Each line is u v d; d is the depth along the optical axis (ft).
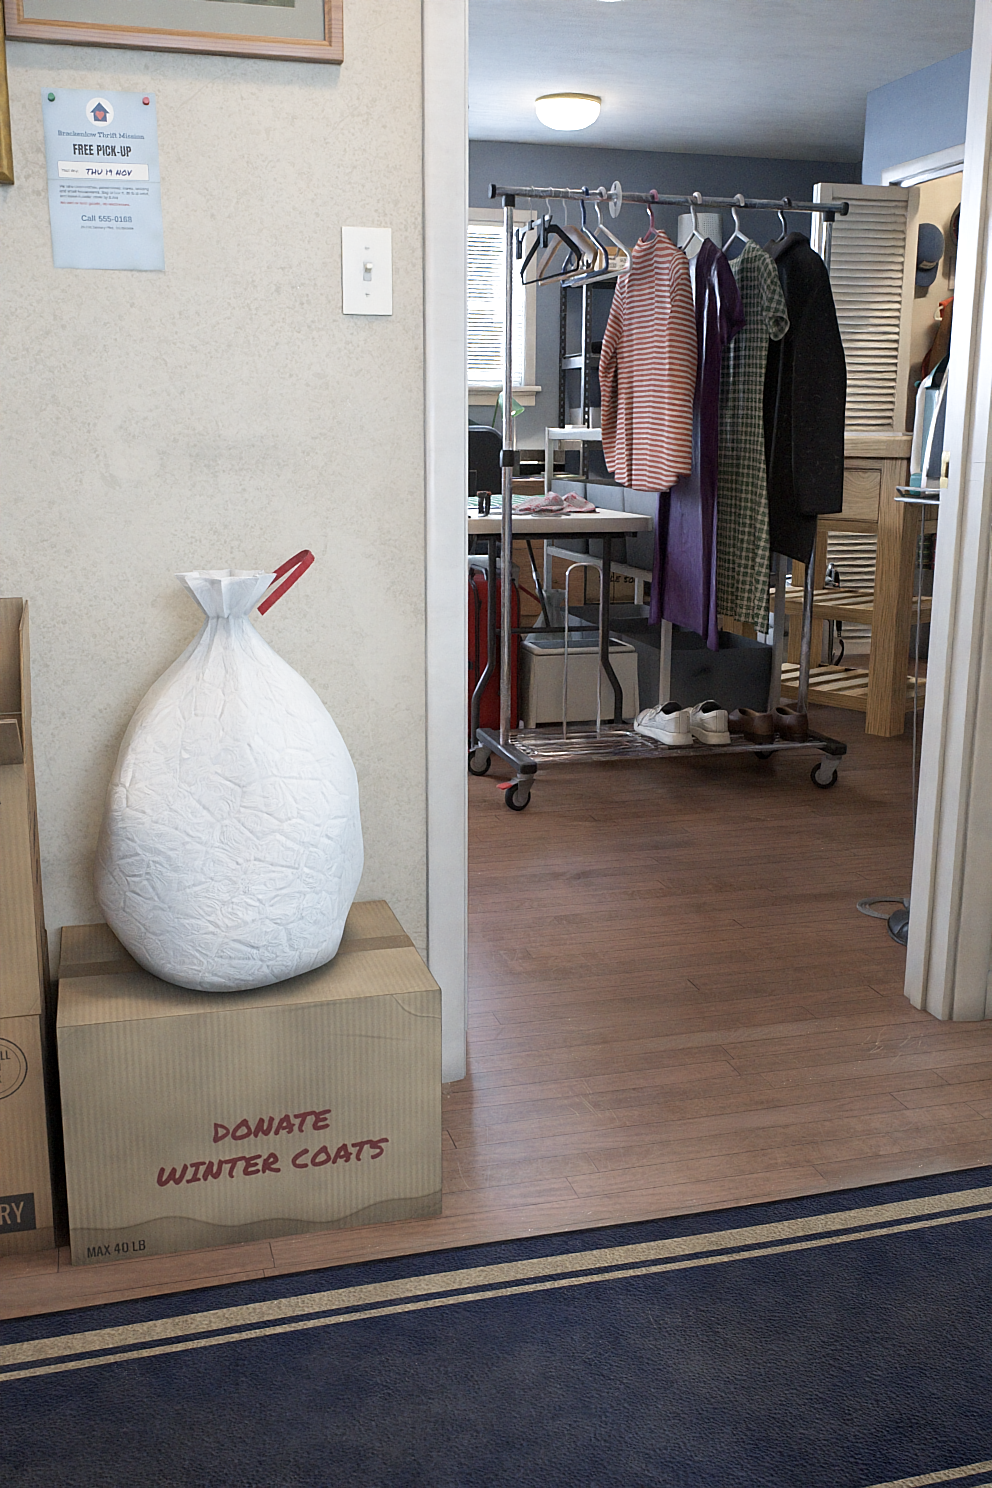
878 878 10.666
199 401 6.312
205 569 6.473
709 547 12.564
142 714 5.746
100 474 6.266
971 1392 4.924
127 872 5.652
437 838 6.988
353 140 6.252
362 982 5.910
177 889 5.574
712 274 12.075
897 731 15.704
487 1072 7.410
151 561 6.402
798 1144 6.679
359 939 6.408
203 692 5.621
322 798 5.709
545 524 13.727
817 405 12.257
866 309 19.985
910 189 19.674
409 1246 5.828
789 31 17.407
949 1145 6.677
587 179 24.694
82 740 6.488
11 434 6.135
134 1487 4.462
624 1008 8.240
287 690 5.746
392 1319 5.311
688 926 9.610
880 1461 4.592
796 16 16.777
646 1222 5.971
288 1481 4.491
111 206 6.047
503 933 9.458
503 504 12.572
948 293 21.086
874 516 15.343
